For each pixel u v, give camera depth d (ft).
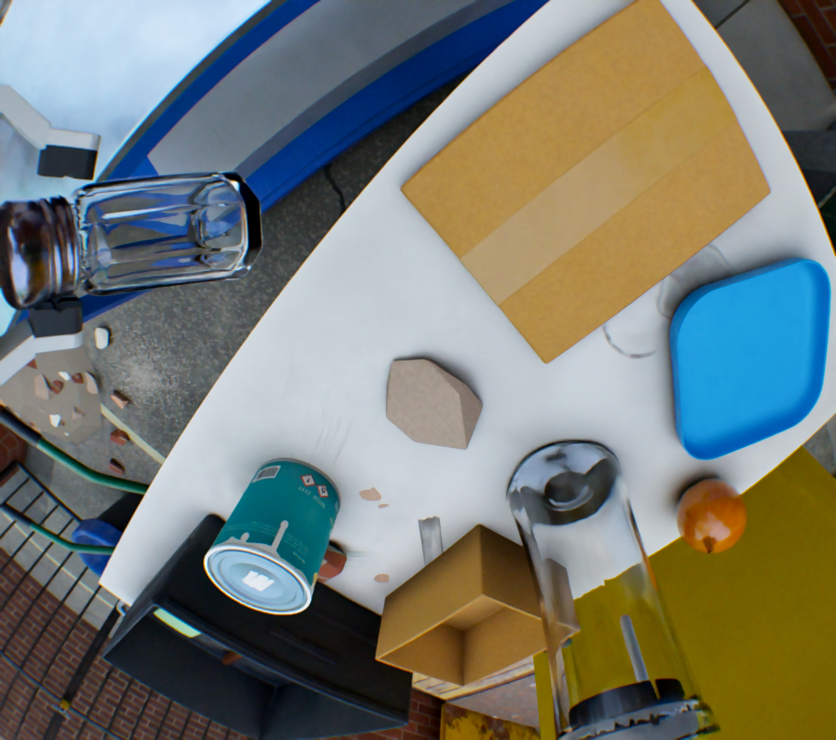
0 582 6.672
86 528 3.953
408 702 1.412
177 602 1.091
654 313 0.994
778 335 0.980
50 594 7.866
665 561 2.421
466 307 1.024
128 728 6.818
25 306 0.271
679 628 1.972
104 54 0.668
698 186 0.802
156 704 8.059
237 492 1.382
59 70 0.670
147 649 1.806
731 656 1.598
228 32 0.671
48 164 0.254
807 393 1.022
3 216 0.228
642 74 0.708
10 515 2.810
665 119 0.745
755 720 1.181
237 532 0.987
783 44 2.171
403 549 1.450
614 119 0.761
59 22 0.599
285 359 1.122
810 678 1.126
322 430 1.224
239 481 1.355
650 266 0.898
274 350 1.112
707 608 1.947
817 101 2.338
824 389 1.051
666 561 2.416
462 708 7.042
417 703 7.021
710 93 0.701
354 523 1.402
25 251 0.243
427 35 1.878
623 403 1.118
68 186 0.822
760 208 0.841
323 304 1.043
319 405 1.183
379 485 1.309
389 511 1.361
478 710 7.120
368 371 1.122
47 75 0.671
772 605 1.648
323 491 1.245
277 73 1.900
